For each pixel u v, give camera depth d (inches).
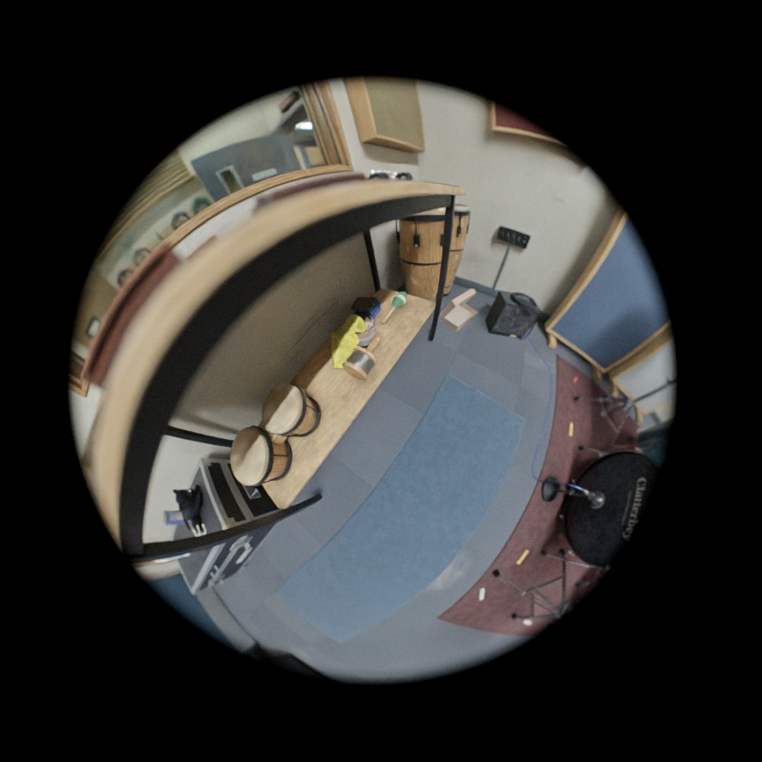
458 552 16.73
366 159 12.36
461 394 31.21
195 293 2.18
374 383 23.81
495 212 20.60
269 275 4.61
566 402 22.61
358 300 29.91
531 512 15.83
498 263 32.51
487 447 25.04
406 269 31.76
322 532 23.30
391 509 23.84
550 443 20.62
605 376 19.32
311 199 2.94
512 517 17.06
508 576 10.10
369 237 23.53
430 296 37.35
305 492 28.04
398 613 11.12
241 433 17.21
